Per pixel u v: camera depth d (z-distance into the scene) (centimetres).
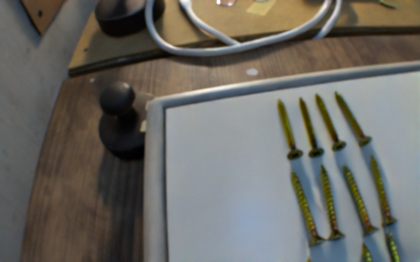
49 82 30.8
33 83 27.5
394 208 10.1
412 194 10.2
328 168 11.8
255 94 14.8
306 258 9.8
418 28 27.5
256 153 12.8
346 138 12.5
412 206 9.9
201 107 14.9
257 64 26.6
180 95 15.5
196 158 13.2
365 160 11.6
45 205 21.2
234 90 15.1
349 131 12.6
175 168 13.0
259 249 10.4
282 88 14.9
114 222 19.6
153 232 11.4
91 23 36.9
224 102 14.8
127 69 29.2
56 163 23.6
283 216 11.0
